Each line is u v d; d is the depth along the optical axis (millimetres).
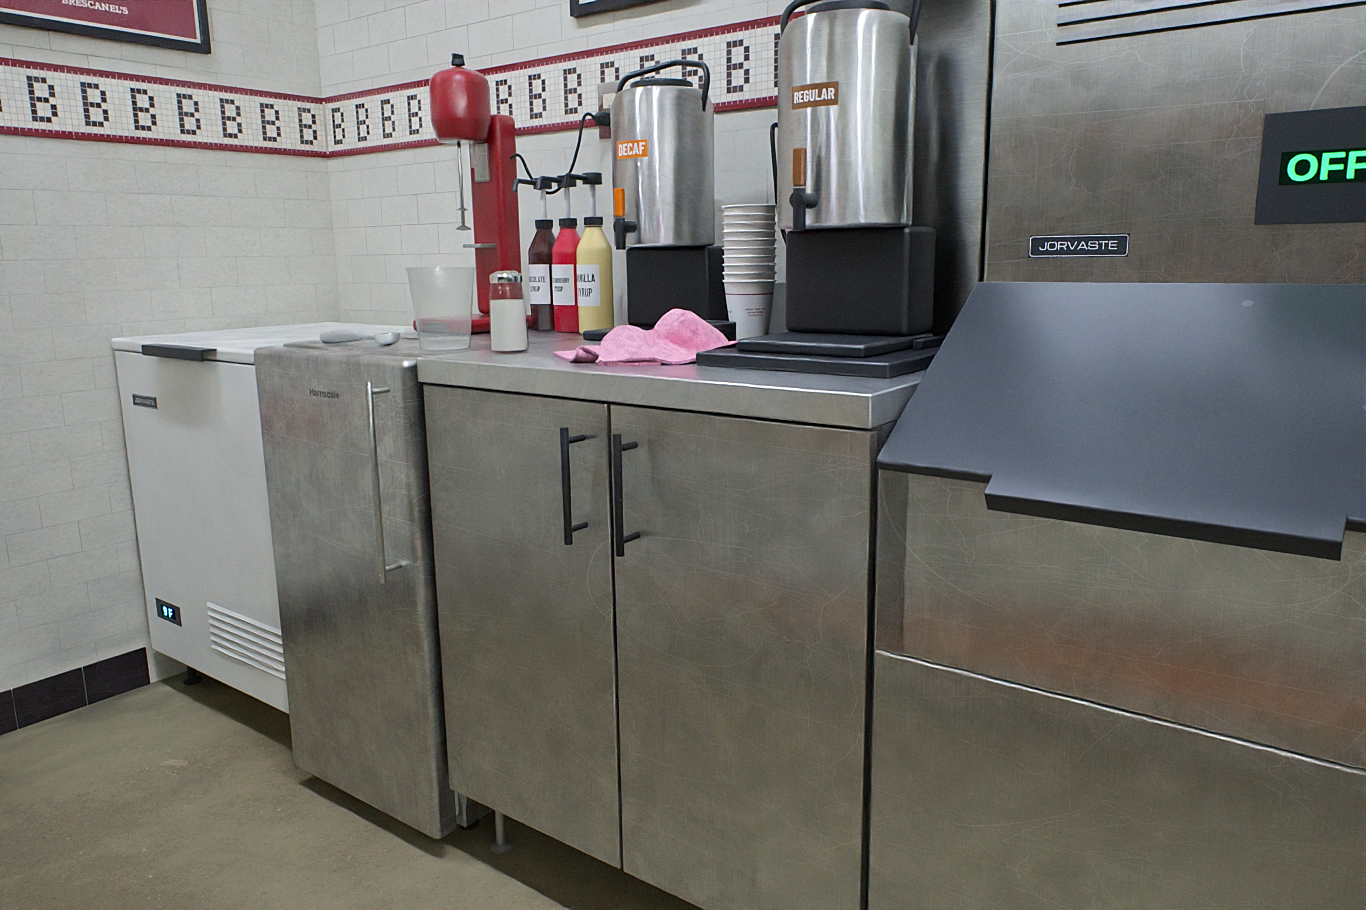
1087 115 1191
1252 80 1084
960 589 1071
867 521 1136
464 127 1976
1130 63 1154
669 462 1301
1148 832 991
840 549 1164
